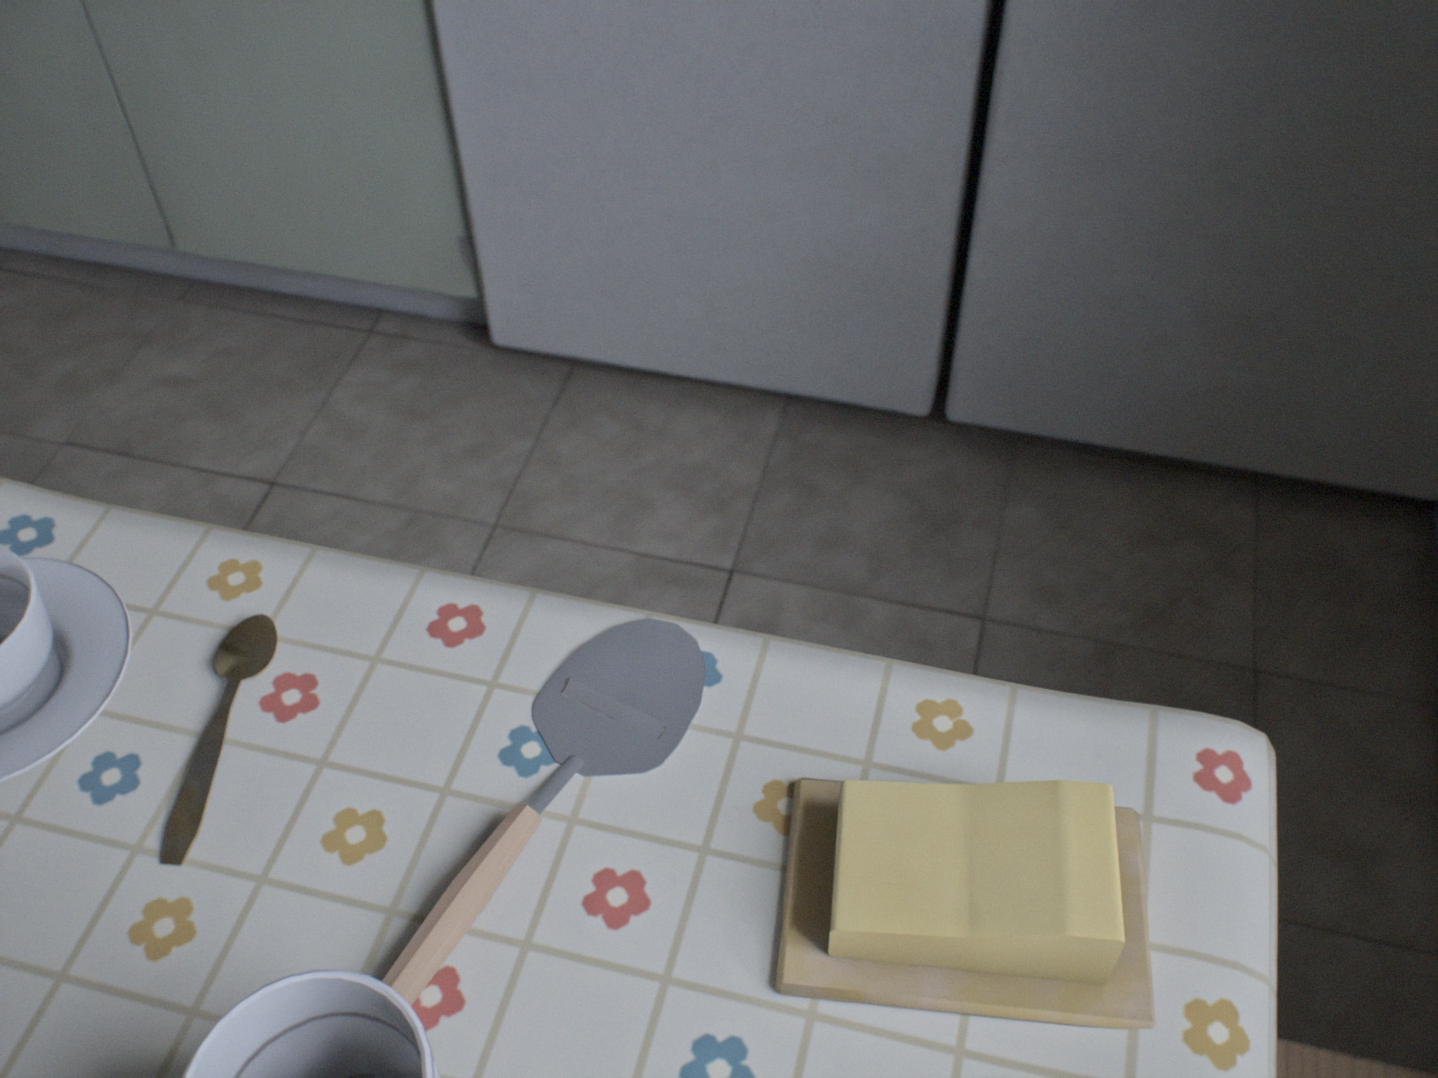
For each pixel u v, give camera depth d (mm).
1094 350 1632
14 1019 563
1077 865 548
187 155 1799
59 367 1936
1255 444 1674
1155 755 630
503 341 1872
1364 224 1427
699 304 1736
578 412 1859
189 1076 457
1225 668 1569
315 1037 509
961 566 1673
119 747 647
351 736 649
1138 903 580
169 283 2054
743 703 658
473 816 620
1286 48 1316
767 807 621
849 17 1405
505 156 1644
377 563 719
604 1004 563
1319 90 1337
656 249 1689
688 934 582
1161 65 1359
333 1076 533
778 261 1655
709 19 1446
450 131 1663
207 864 607
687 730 648
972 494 1749
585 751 640
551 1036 555
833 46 1433
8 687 625
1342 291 1491
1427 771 1479
